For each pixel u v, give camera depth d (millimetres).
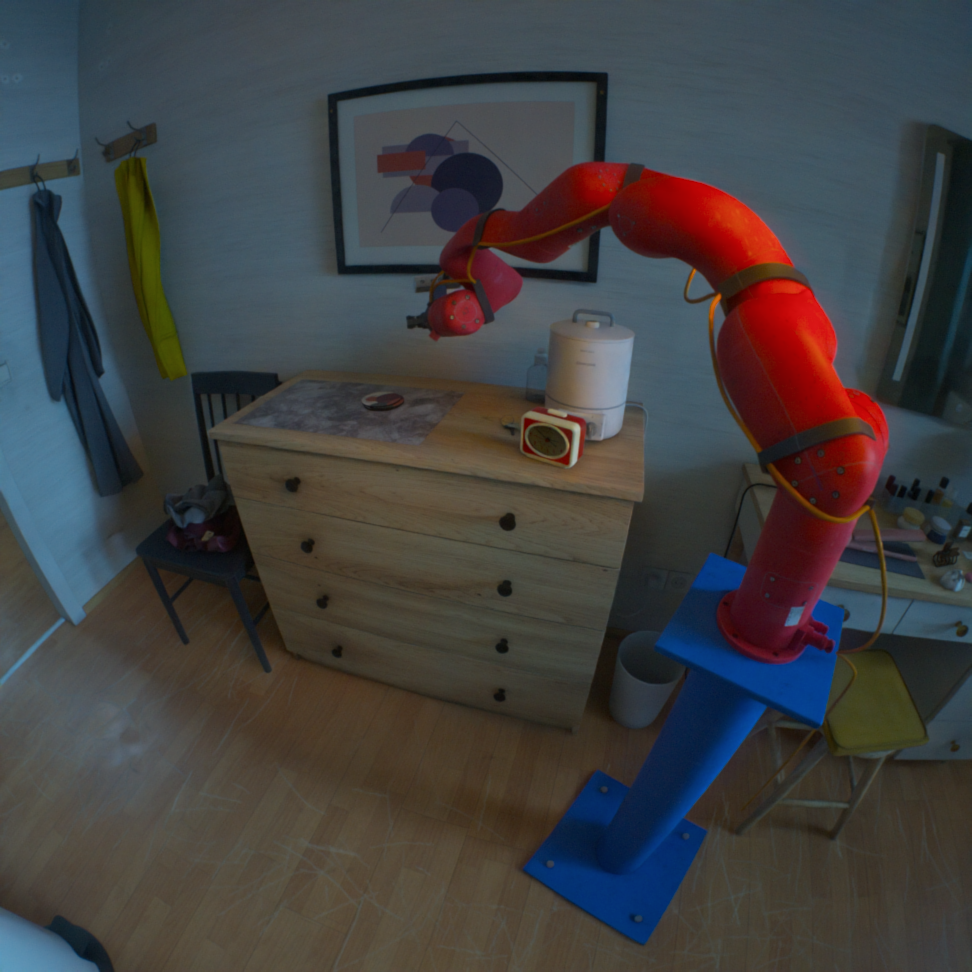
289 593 1351
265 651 1614
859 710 859
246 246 1281
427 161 1028
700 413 1203
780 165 825
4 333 1152
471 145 984
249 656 1590
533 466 930
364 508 1083
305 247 1243
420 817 1156
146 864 932
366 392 1255
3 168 919
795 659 513
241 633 1676
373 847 1077
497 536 1019
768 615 498
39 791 1016
